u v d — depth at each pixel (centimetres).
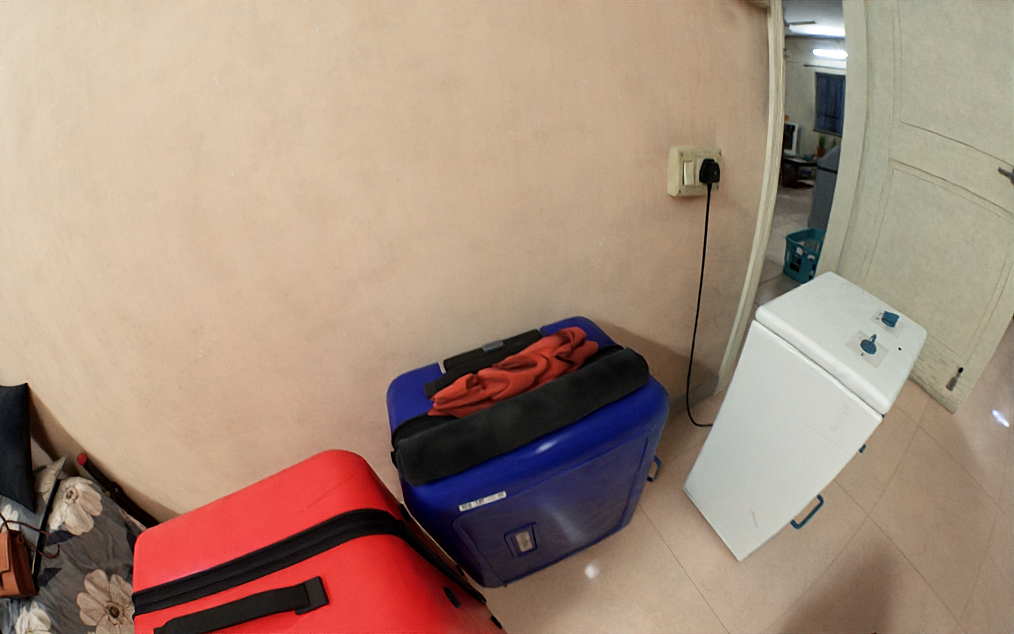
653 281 74.2
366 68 36.1
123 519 37.3
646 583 64.4
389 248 50.3
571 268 64.4
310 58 32.3
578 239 61.8
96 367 32.6
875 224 98.6
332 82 35.3
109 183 24.2
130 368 37.3
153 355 39.2
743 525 59.7
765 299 162.4
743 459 58.9
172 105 25.6
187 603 14.7
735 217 74.8
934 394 76.8
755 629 45.3
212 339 44.0
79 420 32.0
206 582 17.9
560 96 47.6
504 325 65.2
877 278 103.6
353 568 23.3
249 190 37.4
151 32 17.4
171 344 40.5
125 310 33.5
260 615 15.8
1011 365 59.2
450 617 24.0
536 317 67.0
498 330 65.3
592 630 56.1
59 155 15.3
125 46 15.7
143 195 28.8
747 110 60.4
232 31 24.9
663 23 45.2
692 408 111.3
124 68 17.5
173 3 17.0
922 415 74.5
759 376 52.3
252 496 28.7
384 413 65.2
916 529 43.2
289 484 30.9
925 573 30.0
